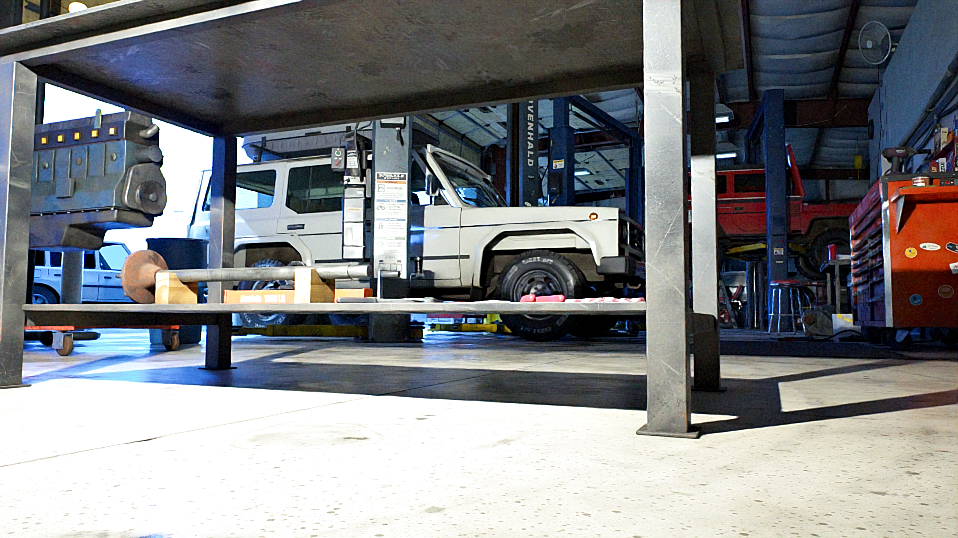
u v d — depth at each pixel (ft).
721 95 48.181
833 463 2.761
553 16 4.993
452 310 4.096
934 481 2.459
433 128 46.153
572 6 4.832
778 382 6.420
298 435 3.345
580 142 54.510
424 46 5.556
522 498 2.190
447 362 9.105
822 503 2.152
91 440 3.174
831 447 3.113
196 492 2.240
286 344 15.076
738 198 41.263
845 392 5.547
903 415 4.198
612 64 5.922
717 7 4.740
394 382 6.179
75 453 2.869
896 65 30.897
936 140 22.898
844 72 43.666
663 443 3.188
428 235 19.317
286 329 17.858
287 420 3.835
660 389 3.437
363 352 11.685
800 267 44.492
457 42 5.472
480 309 4.022
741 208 41.057
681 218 3.451
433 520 1.944
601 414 4.159
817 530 1.873
